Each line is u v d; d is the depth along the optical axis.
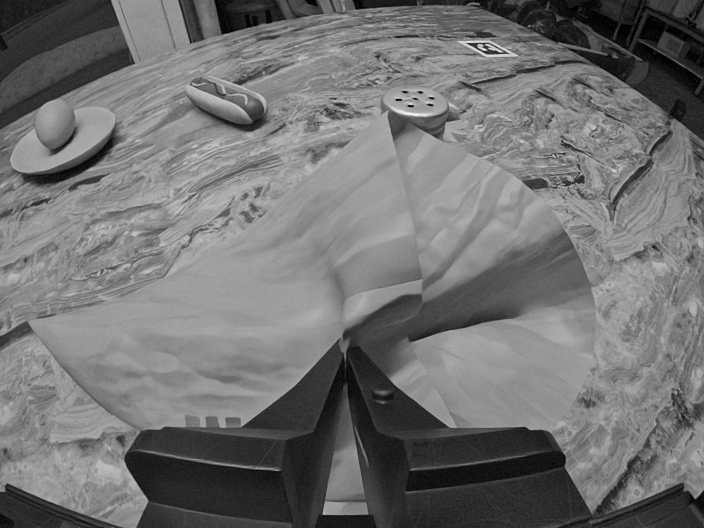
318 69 0.415
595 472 0.137
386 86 0.378
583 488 0.133
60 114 0.310
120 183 0.289
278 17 1.587
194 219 0.254
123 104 0.405
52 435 0.150
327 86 0.380
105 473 0.141
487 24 0.592
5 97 2.622
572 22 1.877
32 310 0.204
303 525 0.058
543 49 0.514
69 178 0.305
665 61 3.251
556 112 0.355
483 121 0.331
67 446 0.147
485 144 0.305
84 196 0.282
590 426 0.153
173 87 0.418
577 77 0.440
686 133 0.365
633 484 0.128
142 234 0.247
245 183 0.276
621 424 0.151
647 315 0.191
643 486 0.126
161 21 0.672
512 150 0.301
